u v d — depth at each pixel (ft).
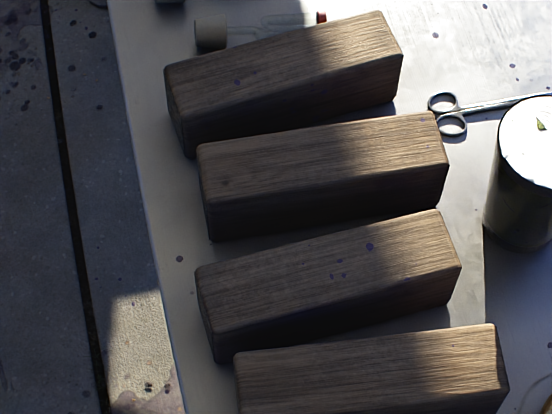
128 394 5.637
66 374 5.643
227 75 2.942
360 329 2.904
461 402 2.635
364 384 2.592
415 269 2.745
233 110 2.939
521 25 3.439
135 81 3.172
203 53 3.245
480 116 3.259
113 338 5.766
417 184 2.943
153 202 2.999
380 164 2.871
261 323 2.647
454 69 3.326
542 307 2.997
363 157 2.874
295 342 2.833
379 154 2.885
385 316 2.881
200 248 2.954
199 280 2.666
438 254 2.772
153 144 3.083
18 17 6.638
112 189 6.167
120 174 6.217
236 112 2.954
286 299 2.666
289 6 3.363
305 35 3.033
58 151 6.246
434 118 2.964
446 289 2.853
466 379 2.629
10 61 6.482
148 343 5.779
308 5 3.373
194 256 2.941
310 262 2.719
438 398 2.601
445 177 2.960
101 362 5.714
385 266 2.739
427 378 2.618
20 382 5.589
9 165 6.158
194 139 2.985
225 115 2.945
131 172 6.231
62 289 5.855
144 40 3.243
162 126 3.113
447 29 3.394
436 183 2.965
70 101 6.400
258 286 2.673
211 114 2.912
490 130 3.240
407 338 2.658
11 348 5.666
